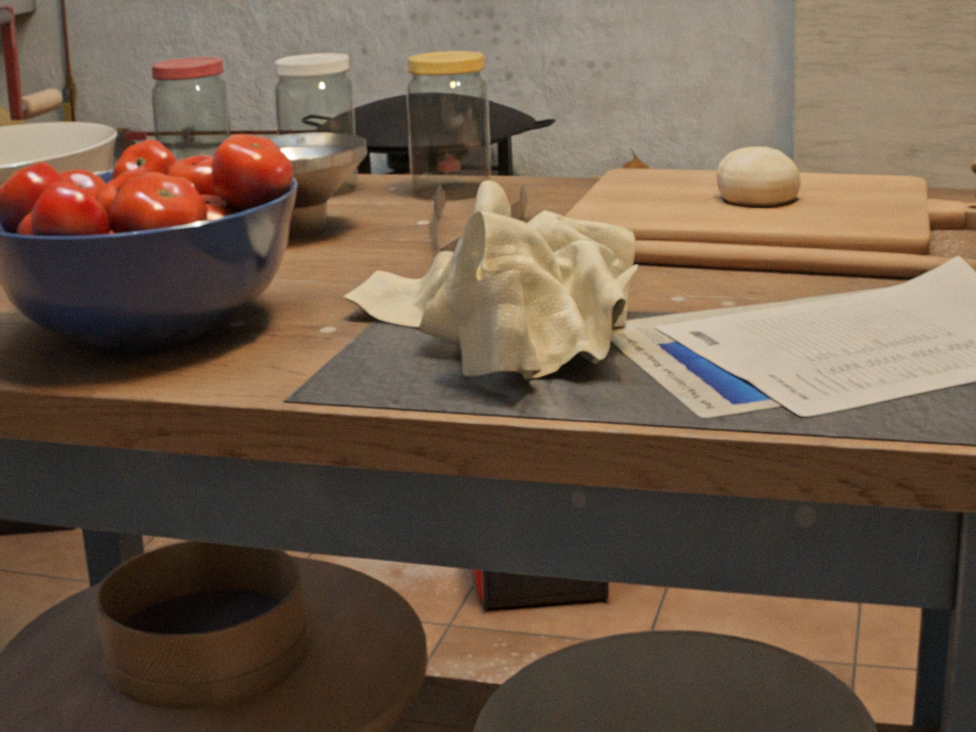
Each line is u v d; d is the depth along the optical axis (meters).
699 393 0.953
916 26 2.257
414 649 1.506
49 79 3.504
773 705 1.507
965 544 0.898
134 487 1.093
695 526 0.968
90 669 1.488
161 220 1.026
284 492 1.055
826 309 1.115
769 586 0.965
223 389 1.010
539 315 0.998
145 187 1.039
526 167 3.219
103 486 1.101
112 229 1.041
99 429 1.016
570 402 0.950
